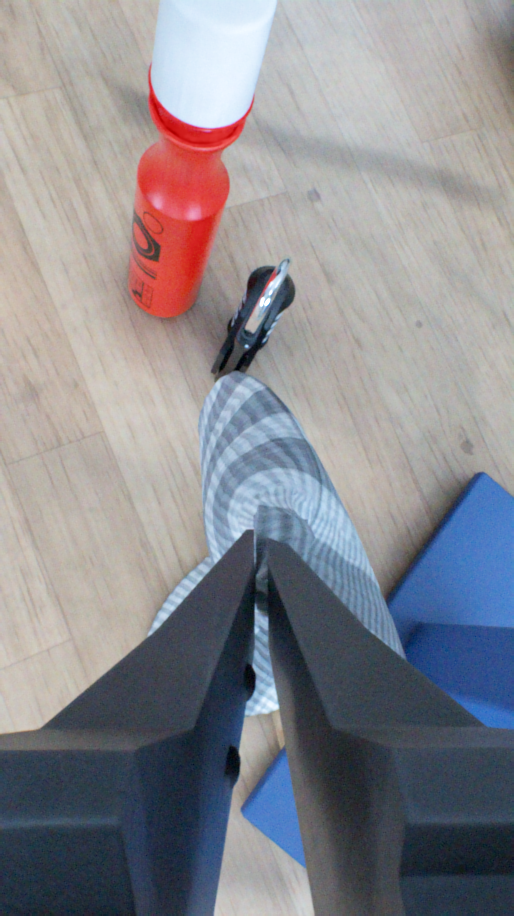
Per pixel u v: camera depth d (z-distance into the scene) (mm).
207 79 164
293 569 107
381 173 342
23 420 277
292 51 345
